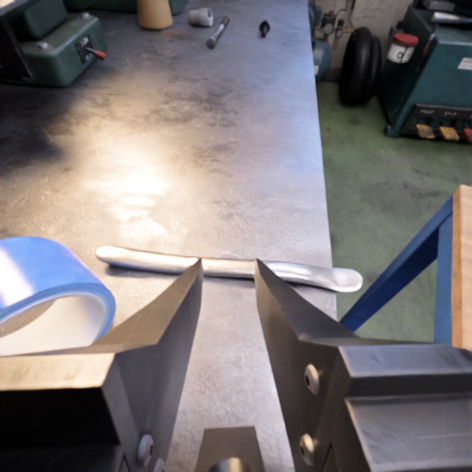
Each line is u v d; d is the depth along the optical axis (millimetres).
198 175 331
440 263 298
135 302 235
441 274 287
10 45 304
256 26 630
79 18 480
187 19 640
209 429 55
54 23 438
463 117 1684
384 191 1552
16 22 398
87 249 264
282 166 346
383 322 1107
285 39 591
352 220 1417
